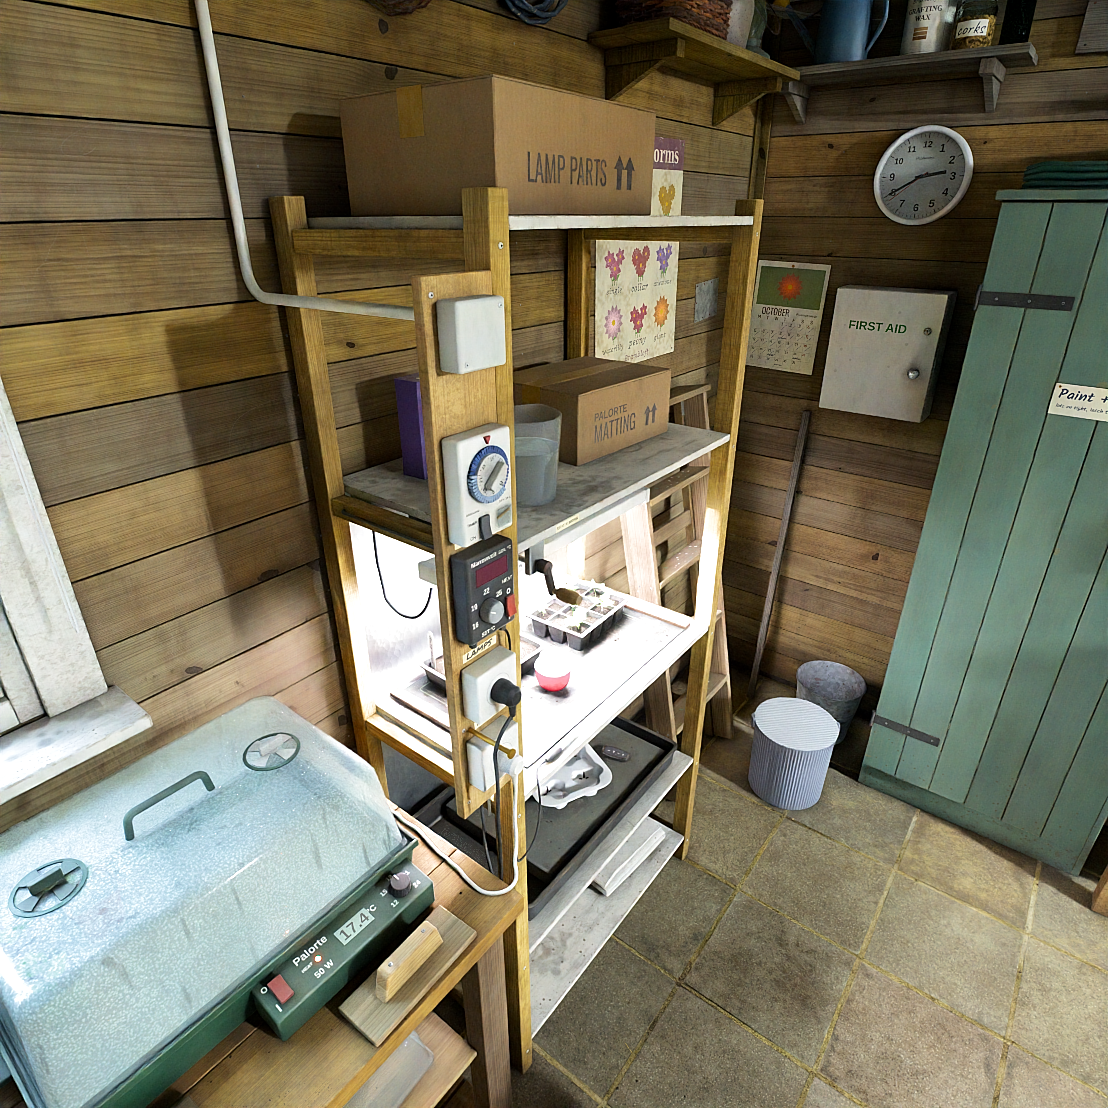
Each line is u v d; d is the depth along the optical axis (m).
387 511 1.179
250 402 1.124
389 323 1.299
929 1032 1.667
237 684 1.247
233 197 0.994
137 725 0.987
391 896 0.999
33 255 0.845
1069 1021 1.682
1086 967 1.805
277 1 0.987
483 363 0.806
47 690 0.977
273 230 1.063
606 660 1.609
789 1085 1.567
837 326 2.177
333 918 0.959
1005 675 1.971
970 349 1.749
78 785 1.066
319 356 1.139
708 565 1.692
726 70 1.784
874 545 2.479
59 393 0.908
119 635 1.056
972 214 1.966
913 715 2.187
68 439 0.931
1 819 0.989
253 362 1.110
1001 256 1.642
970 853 2.143
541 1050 1.641
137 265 0.940
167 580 1.093
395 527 1.141
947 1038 1.653
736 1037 1.664
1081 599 1.786
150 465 1.026
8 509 0.882
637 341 1.994
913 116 1.970
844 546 2.549
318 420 1.171
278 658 1.303
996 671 1.983
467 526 0.867
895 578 2.473
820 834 2.219
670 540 2.539
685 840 2.095
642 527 2.008
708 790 2.394
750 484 2.699
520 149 0.911
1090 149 1.761
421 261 1.318
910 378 2.074
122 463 0.994
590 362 1.556
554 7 1.406
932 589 2.016
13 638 0.937
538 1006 1.627
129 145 0.894
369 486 1.243
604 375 1.429
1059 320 1.615
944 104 1.916
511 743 1.084
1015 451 1.765
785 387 2.482
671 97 1.811
